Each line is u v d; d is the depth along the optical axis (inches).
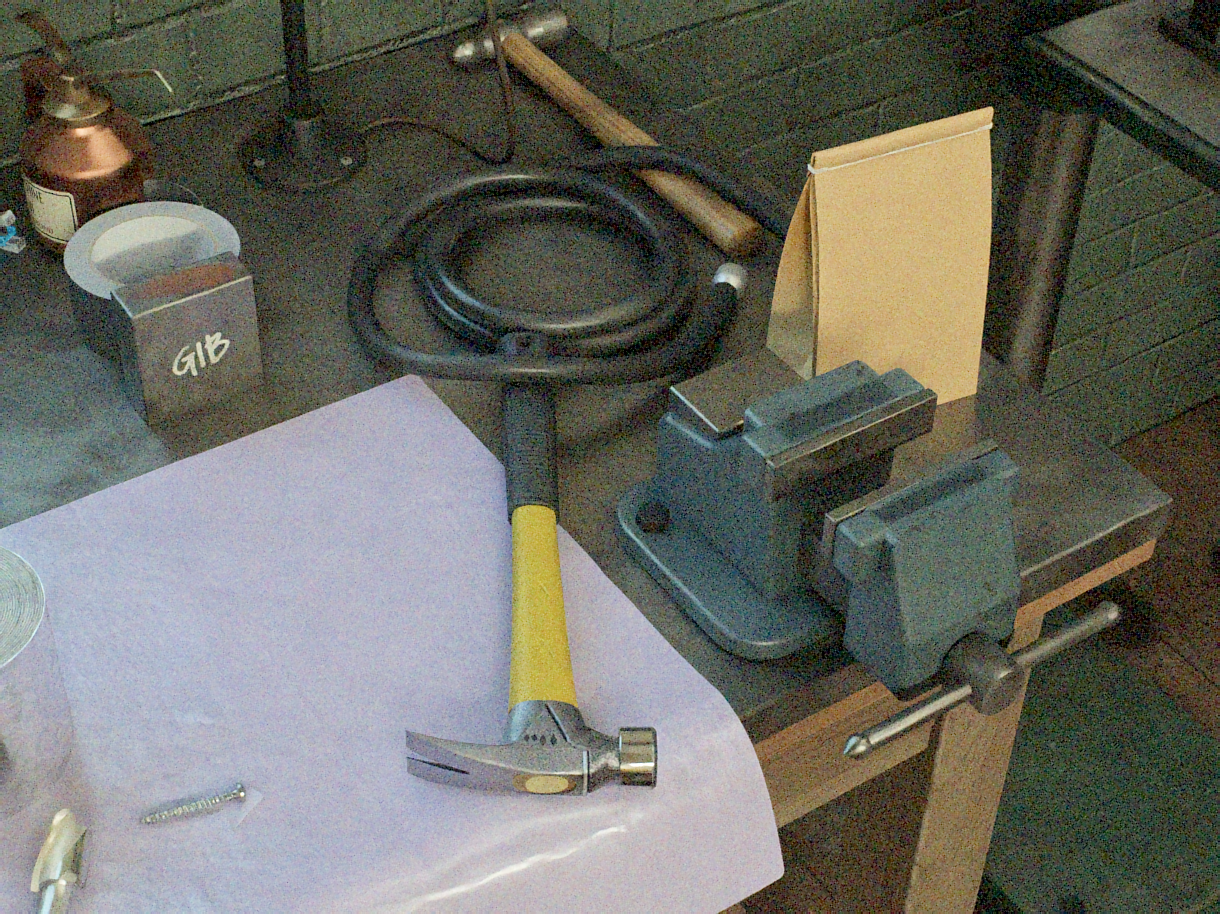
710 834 42.04
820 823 85.59
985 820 56.48
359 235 55.48
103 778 41.02
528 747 40.44
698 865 42.02
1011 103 83.34
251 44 60.77
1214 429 105.68
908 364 49.39
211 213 52.63
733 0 71.06
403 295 53.50
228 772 41.20
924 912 57.66
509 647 44.03
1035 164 71.97
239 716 42.31
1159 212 94.33
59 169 52.54
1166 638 94.22
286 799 40.70
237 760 41.47
